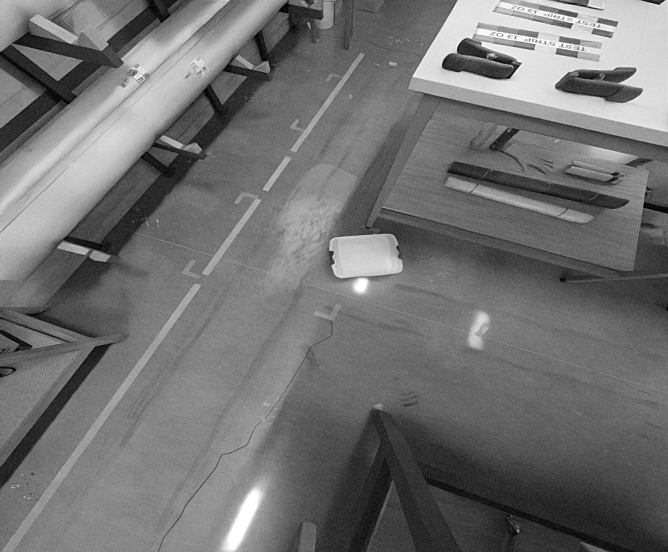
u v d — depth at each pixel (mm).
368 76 1557
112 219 1201
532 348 1060
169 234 1215
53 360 853
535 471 925
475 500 684
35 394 821
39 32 552
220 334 1071
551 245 929
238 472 919
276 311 1102
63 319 1087
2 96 720
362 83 1538
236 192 1291
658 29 417
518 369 1034
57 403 986
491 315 1102
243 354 1046
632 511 889
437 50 399
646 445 952
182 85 913
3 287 939
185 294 1124
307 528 287
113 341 991
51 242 773
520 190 1003
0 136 747
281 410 982
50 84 772
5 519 873
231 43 1013
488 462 933
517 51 399
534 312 1107
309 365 1034
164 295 1122
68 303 1109
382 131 1421
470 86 374
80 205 795
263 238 1211
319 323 1087
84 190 785
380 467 723
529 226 953
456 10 430
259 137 1403
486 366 1036
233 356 1044
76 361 878
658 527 876
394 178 707
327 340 1065
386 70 1574
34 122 798
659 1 434
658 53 399
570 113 364
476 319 1096
